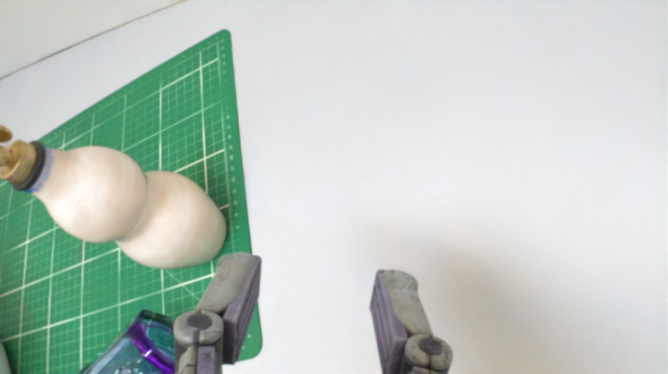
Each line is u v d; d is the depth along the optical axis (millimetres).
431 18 318
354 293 273
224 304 112
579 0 274
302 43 363
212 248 310
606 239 224
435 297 252
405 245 270
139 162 396
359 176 299
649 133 230
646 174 225
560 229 235
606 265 220
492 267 244
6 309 418
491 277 243
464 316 242
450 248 258
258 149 344
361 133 310
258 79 370
